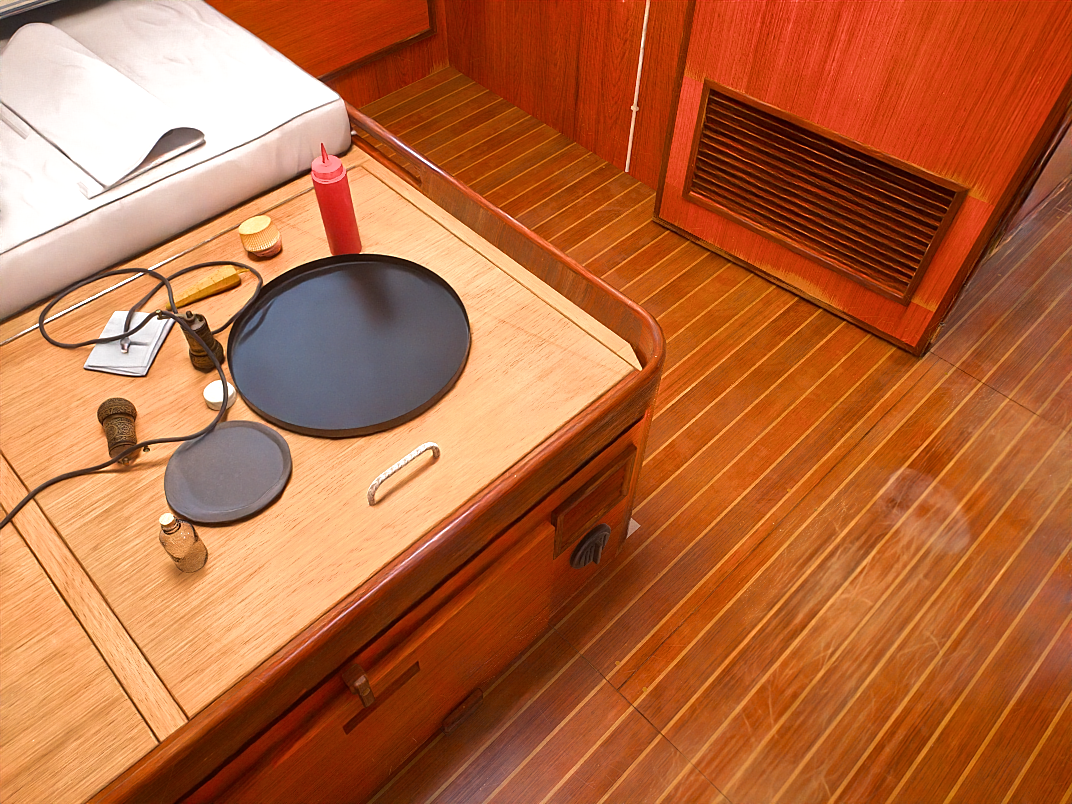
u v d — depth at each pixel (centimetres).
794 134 172.9
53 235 124.3
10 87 144.0
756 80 170.7
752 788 130.4
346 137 152.2
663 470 167.3
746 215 193.9
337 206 128.6
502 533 108.1
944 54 144.4
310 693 94.9
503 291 133.2
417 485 110.1
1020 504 163.7
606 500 128.7
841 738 135.4
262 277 134.3
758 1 160.3
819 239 184.7
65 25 158.2
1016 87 140.2
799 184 179.3
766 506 162.5
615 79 212.2
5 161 132.1
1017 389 182.1
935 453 171.0
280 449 112.3
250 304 126.2
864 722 137.0
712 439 172.3
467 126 241.0
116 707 91.7
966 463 169.6
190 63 150.7
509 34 232.5
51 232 124.2
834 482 166.2
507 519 106.6
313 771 103.7
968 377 184.0
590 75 218.0
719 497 163.6
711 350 187.9
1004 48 137.9
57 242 124.9
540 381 121.6
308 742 97.2
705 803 129.0
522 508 108.0
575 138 236.1
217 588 100.5
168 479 108.7
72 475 109.8
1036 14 132.1
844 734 135.8
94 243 129.1
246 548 103.9
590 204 219.7
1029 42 135.1
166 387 119.8
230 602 99.4
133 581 101.0
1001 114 144.3
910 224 168.0
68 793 86.3
